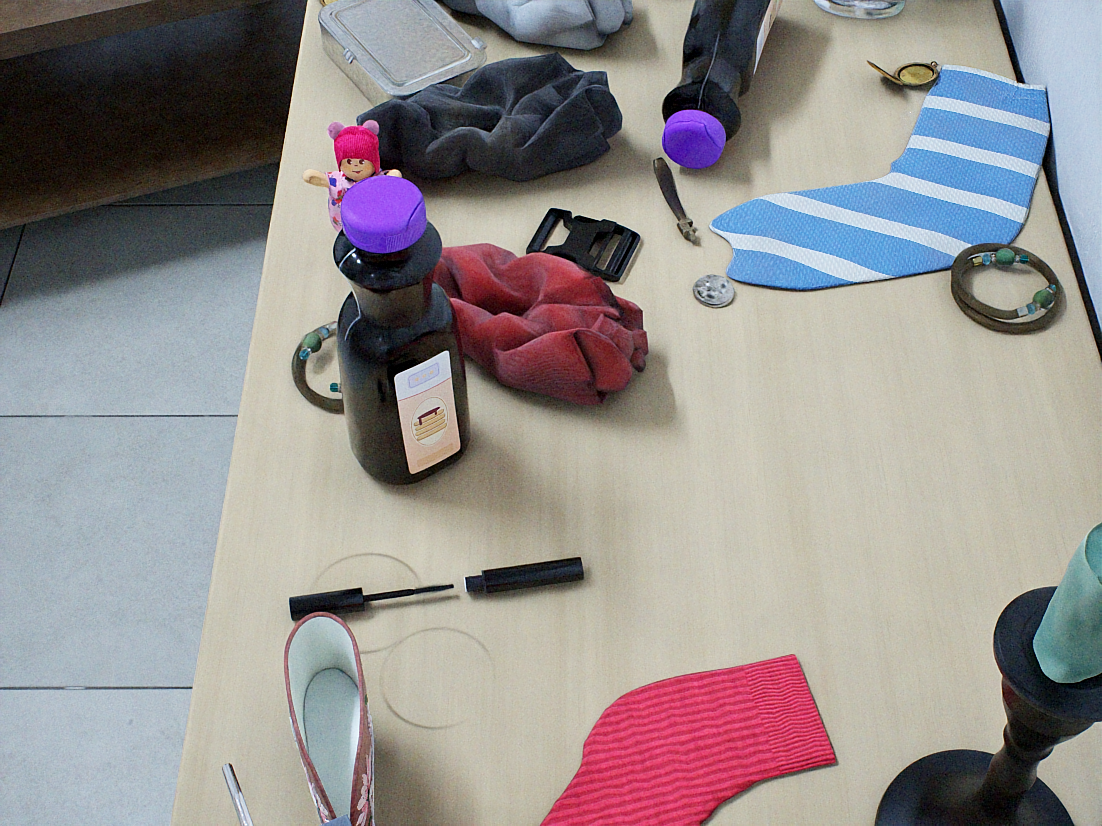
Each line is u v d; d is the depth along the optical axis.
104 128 2.128
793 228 0.989
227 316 2.124
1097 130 0.969
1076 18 1.007
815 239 0.982
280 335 0.938
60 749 1.708
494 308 0.914
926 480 0.866
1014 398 0.903
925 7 1.144
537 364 0.875
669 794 0.741
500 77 1.015
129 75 2.201
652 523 0.848
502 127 0.992
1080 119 1.000
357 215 0.730
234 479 0.868
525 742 0.764
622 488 0.863
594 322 0.885
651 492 0.861
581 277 0.880
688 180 1.024
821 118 1.064
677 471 0.870
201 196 2.278
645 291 0.960
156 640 1.797
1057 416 0.895
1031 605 0.603
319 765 0.712
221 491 1.933
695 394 0.906
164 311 2.131
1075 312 0.947
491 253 0.923
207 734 0.767
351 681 0.742
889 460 0.875
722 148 1.007
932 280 0.965
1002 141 1.041
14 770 1.692
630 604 0.814
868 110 1.069
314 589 0.821
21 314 2.128
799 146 1.046
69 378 2.054
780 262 0.968
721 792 0.742
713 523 0.847
